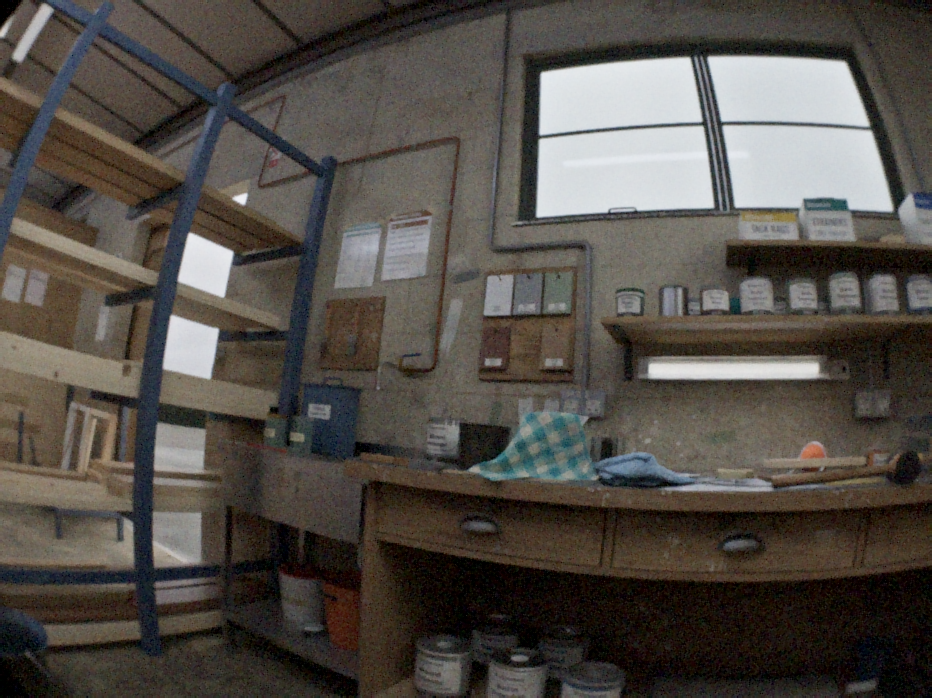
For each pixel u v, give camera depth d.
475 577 1.670
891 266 1.299
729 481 1.160
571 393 1.691
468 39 2.275
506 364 1.816
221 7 2.430
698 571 0.886
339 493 1.416
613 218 1.782
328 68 2.691
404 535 1.165
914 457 0.677
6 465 1.145
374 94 2.449
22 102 0.929
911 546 0.683
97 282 1.557
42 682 0.662
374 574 1.181
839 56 1.537
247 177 2.755
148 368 1.470
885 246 1.185
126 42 1.210
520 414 1.789
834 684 0.942
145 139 3.760
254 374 2.375
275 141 1.993
